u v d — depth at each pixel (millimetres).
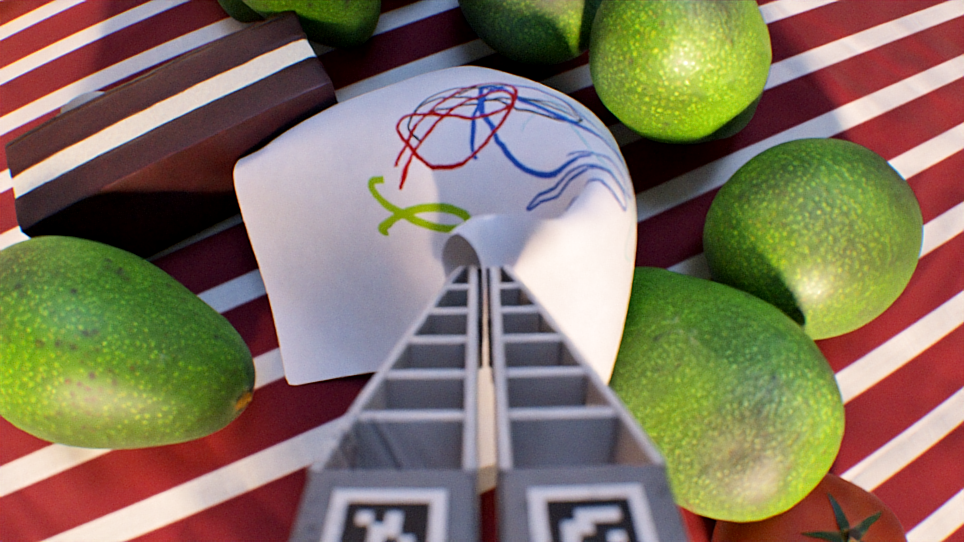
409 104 191
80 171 190
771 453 137
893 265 169
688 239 240
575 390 101
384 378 100
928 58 278
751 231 178
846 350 224
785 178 176
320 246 205
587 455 93
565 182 157
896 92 269
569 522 70
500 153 170
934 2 293
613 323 158
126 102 200
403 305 200
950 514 200
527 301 127
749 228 179
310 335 217
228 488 205
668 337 160
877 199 167
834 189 168
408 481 77
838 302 171
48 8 286
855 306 173
